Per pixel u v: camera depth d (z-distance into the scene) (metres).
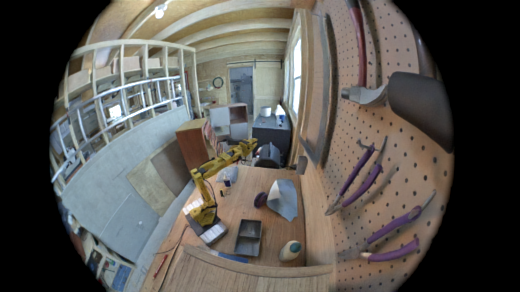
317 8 0.192
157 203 1.170
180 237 0.358
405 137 0.062
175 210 1.331
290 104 1.784
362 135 0.174
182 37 1.253
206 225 0.421
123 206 0.659
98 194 0.374
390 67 0.059
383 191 0.097
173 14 0.526
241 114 2.507
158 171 1.282
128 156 0.856
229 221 0.489
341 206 0.176
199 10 0.634
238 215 0.520
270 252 0.354
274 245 0.381
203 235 0.383
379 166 0.099
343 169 0.243
